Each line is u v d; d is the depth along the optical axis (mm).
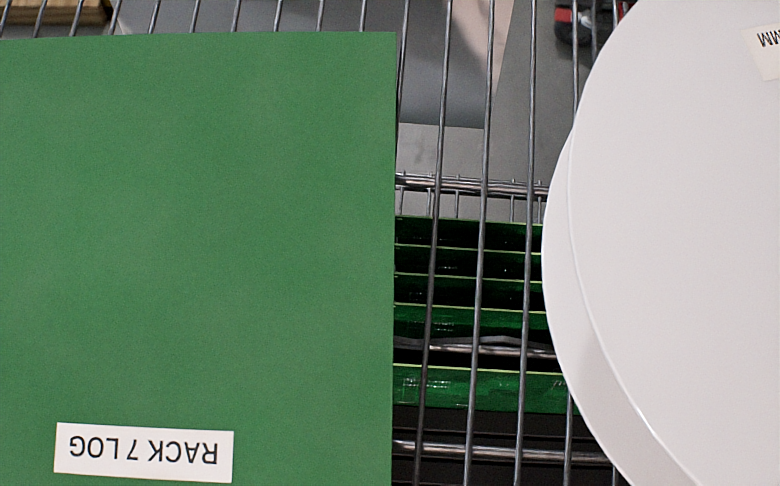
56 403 474
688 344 411
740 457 393
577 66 551
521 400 486
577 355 489
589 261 424
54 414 472
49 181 515
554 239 510
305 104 531
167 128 526
